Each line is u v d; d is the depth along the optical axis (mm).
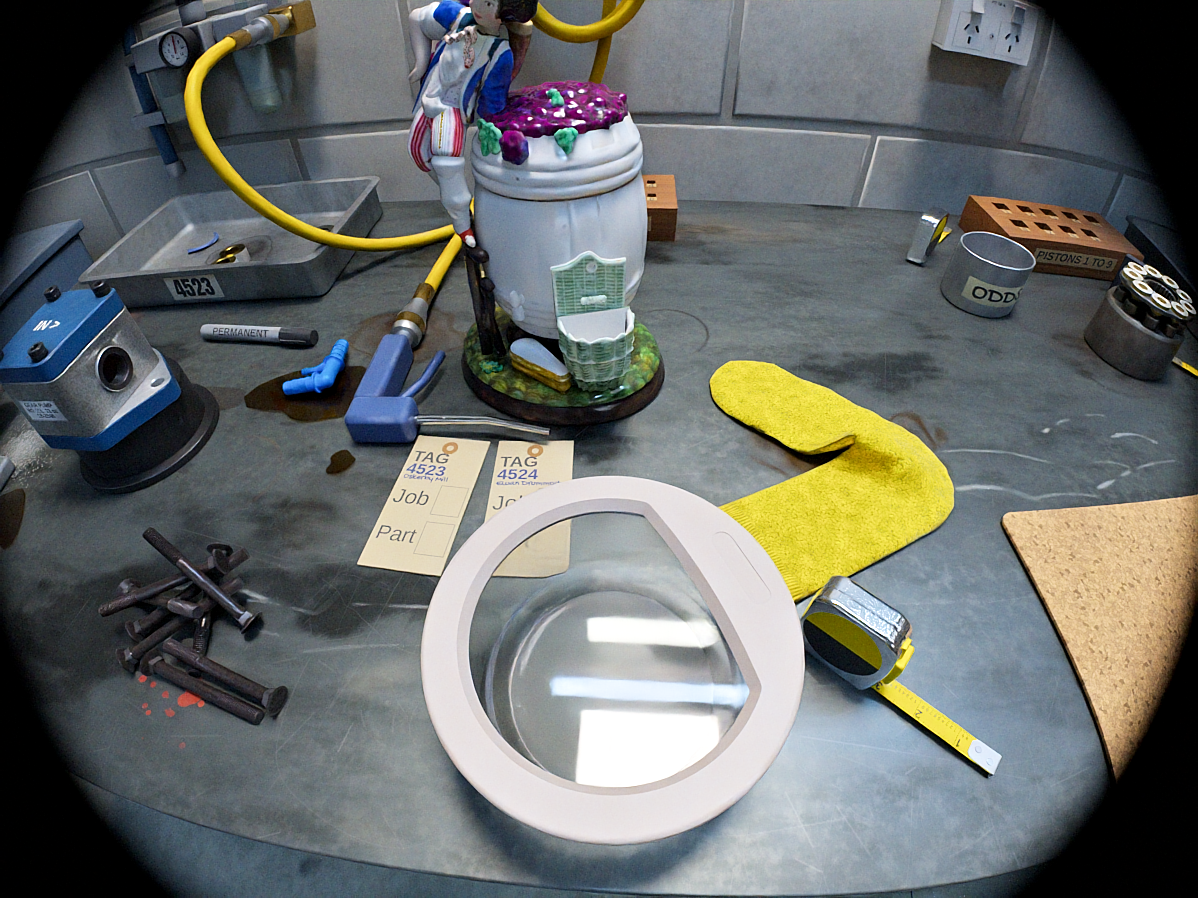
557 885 236
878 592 335
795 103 647
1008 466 402
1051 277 601
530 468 409
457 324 544
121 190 767
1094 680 279
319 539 372
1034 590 329
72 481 411
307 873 908
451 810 259
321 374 467
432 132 336
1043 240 576
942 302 559
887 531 354
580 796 192
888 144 670
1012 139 643
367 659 313
